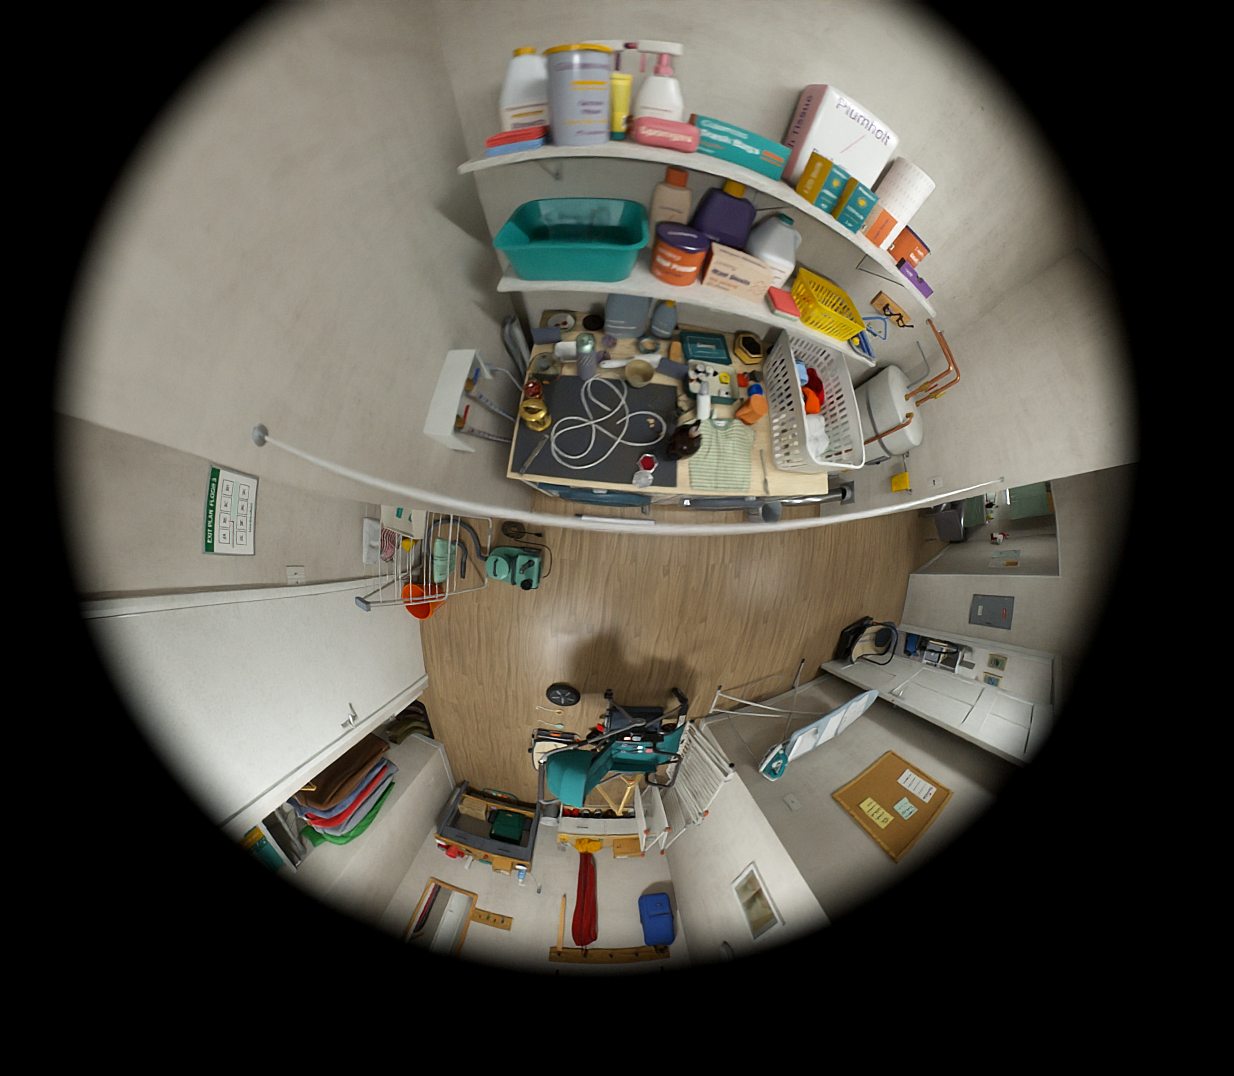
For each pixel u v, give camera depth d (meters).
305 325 0.179
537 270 0.550
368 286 0.288
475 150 0.345
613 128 0.248
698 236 0.485
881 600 1.255
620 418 0.917
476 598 1.505
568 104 0.160
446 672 1.257
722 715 1.085
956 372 0.323
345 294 0.241
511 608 1.496
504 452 1.170
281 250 0.085
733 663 1.310
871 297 0.533
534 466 0.866
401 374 0.451
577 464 0.869
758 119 0.182
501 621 1.460
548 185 0.504
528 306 1.044
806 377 0.873
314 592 0.534
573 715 1.186
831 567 1.497
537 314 1.094
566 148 0.242
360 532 0.999
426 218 0.358
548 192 0.529
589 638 1.439
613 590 1.552
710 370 0.929
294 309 0.148
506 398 1.132
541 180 0.485
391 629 1.042
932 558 1.221
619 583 1.567
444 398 0.582
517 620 1.469
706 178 0.420
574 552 1.630
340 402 0.288
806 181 0.211
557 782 0.369
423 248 0.397
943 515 1.028
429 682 1.189
